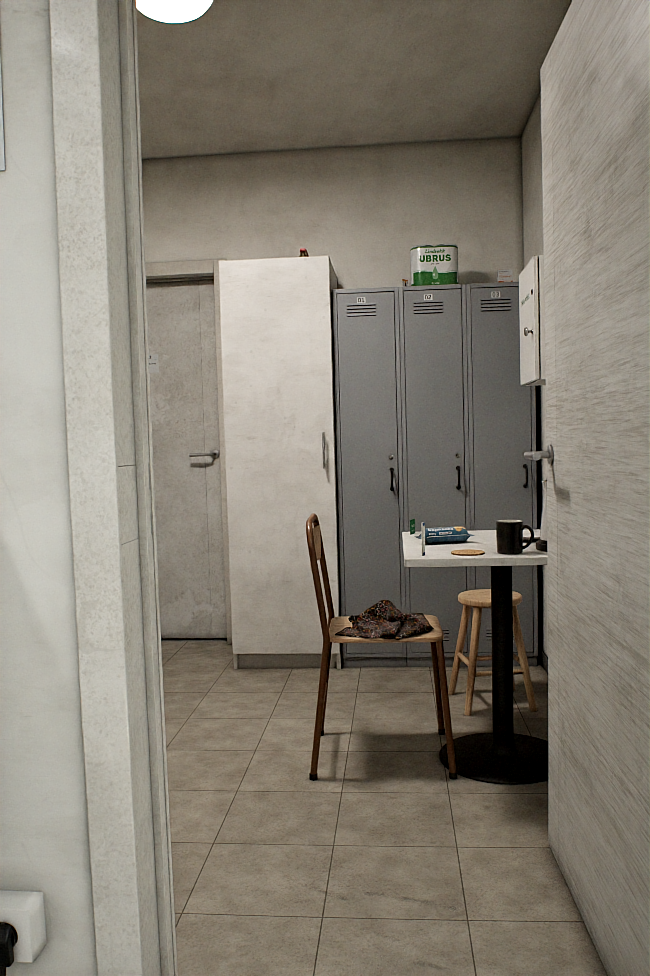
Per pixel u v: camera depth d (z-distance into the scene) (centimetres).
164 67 317.1
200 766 269.0
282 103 355.1
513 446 368.7
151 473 124.5
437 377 369.5
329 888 192.4
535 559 228.9
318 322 368.2
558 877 193.8
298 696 341.4
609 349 147.3
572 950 165.5
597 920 162.9
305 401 371.3
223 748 284.7
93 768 111.6
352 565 379.2
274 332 370.3
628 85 131.7
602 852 158.7
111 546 109.0
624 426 139.9
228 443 375.9
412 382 370.6
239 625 381.6
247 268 369.3
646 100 123.7
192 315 434.0
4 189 108.0
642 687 133.5
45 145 107.1
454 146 405.6
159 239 422.2
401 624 268.7
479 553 235.3
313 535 254.8
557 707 196.0
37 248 108.2
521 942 168.9
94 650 110.3
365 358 371.7
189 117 367.2
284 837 218.4
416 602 377.7
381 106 361.3
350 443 375.2
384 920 178.6
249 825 225.9
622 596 143.3
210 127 379.7
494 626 264.2
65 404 108.3
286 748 283.1
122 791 111.4
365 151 409.7
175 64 314.9
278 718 314.6
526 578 372.4
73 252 106.6
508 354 365.9
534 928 173.6
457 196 407.3
